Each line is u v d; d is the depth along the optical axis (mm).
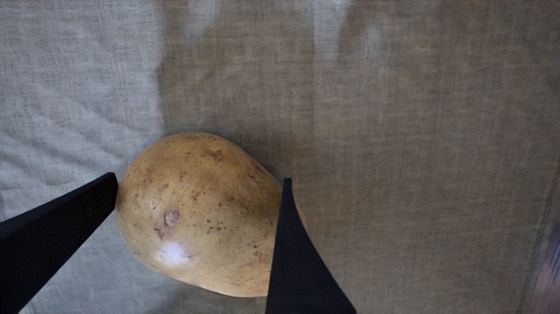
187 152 135
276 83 184
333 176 209
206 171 131
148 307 220
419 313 257
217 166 135
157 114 181
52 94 171
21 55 164
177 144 139
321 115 194
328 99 191
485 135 214
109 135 181
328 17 178
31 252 105
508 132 217
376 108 197
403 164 213
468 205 232
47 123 175
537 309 276
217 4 168
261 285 150
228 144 151
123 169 188
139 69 172
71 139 179
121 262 207
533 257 256
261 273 145
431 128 206
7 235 97
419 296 252
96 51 168
